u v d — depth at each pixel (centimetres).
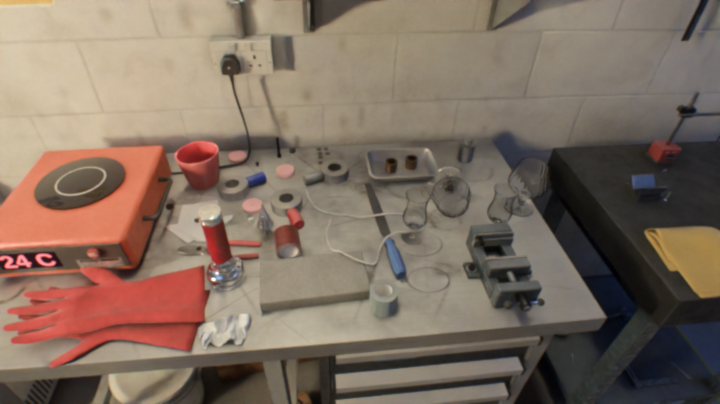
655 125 137.6
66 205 88.8
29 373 74.4
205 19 101.8
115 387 129.8
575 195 120.9
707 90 130.8
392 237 99.6
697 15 109.9
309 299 82.8
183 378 132.6
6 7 95.0
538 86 123.6
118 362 75.0
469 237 95.5
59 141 118.2
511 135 134.0
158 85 111.0
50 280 87.8
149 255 93.8
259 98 116.6
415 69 116.1
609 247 107.7
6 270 84.5
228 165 119.2
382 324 81.5
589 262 182.2
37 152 119.6
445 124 128.6
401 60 114.0
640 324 101.9
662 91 129.3
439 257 95.1
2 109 110.4
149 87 111.1
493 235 92.5
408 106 123.3
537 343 92.4
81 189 93.0
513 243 98.8
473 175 118.9
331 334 79.7
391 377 98.0
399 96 120.9
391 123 126.4
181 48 105.6
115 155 104.2
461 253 96.1
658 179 119.2
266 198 109.6
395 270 89.1
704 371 141.8
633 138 140.1
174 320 79.1
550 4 108.4
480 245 91.0
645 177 113.0
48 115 112.9
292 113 120.7
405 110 124.0
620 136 139.0
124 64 106.5
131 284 84.2
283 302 82.1
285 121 122.1
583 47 117.1
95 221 86.1
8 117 112.0
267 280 85.4
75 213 87.9
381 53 112.1
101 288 83.0
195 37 104.2
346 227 101.9
